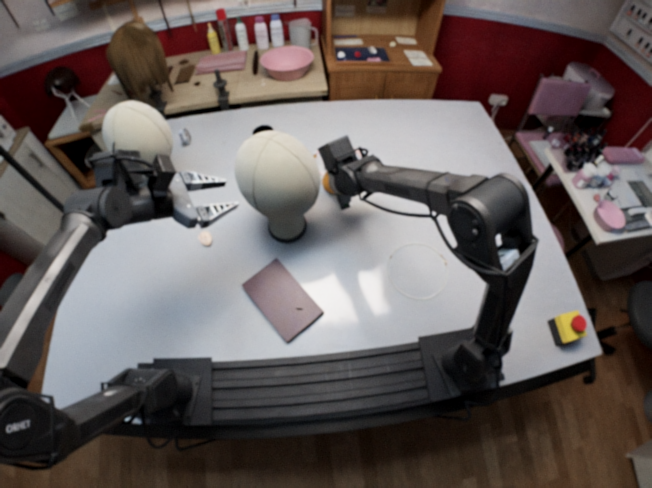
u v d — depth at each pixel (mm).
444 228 794
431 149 945
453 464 1147
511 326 660
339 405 542
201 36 1360
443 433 1220
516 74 1751
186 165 894
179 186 485
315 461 1161
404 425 1243
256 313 671
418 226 795
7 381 173
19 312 205
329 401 552
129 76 889
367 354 593
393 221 801
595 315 1407
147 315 655
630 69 1354
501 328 341
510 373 605
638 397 1234
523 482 1083
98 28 1170
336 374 572
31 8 963
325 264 736
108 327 633
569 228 1803
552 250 767
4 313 202
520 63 1673
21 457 156
